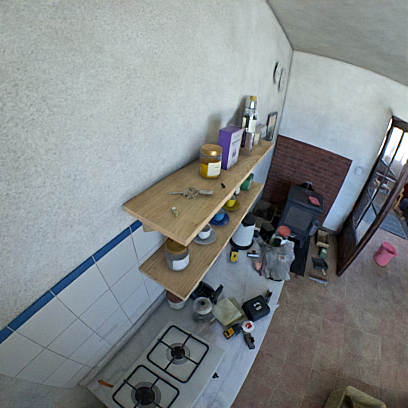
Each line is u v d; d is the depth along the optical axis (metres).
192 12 0.415
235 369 0.681
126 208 0.499
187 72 0.530
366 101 1.726
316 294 1.919
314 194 2.392
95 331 0.535
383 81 1.475
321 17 0.782
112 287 0.569
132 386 0.503
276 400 1.005
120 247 0.552
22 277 0.275
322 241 2.658
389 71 1.198
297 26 1.077
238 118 1.054
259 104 1.336
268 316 0.923
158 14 0.334
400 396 0.690
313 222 2.221
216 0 0.463
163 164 0.615
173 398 0.510
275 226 2.918
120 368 0.626
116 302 0.611
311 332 1.531
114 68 0.324
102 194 0.434
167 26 0.377
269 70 1.284
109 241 0.506
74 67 0.251
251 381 1.171
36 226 0.292
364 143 1.980
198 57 0.540
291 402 0.970
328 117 2.110
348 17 0.641
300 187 2.511
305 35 1.233
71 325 0.424
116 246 0.534
